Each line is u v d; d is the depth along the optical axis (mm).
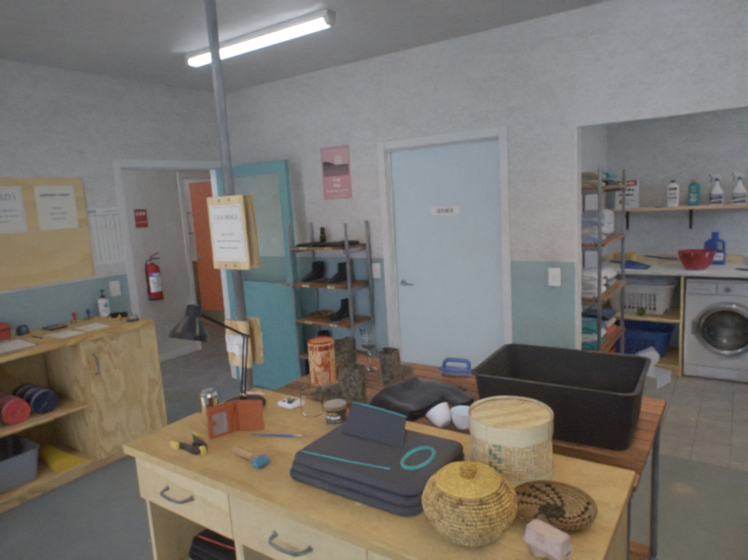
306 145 4436
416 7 2937
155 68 3880
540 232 3453
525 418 1450
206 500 1626
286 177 4294
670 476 3046
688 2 2816
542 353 2127
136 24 2940
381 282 4229
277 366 4740
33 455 3224
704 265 4395
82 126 3870
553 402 1735
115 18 2830
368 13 2987
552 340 3523
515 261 3579
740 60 2732
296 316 4389
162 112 4394
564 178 3315
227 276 4990
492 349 3844
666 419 3771
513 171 3488
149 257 5683
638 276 5188
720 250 4583
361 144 4125
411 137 3871
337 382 2217
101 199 4005
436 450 1489
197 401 4668
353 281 4271
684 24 2841
